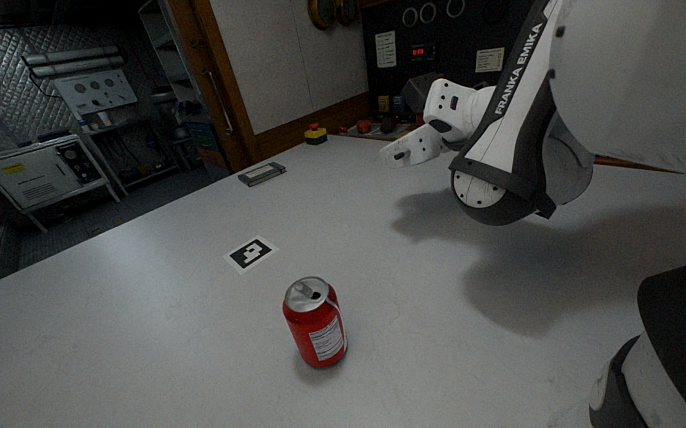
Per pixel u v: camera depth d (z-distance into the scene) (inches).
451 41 47.63
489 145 11.01
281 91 47.39
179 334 16.94
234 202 31.87
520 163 10.20
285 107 48.78
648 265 15.31
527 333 13.30
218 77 39.86
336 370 13.39
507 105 10.50
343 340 13.47
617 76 3.08
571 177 11.66
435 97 14.92
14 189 109.02
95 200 143.67
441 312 15.08
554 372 11.71
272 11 42.68
